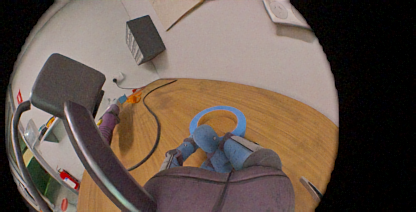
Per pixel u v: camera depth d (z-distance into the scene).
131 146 0.252
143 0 0.328
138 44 0.499
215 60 0.332
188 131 0.214
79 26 0.438
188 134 0.206
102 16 0.512
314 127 0.054
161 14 0.336
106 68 0.812
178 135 0.216
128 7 0.514
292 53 0.075
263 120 0.145
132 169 0.181
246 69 0.240
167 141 0.215
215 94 0.293
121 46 0.780
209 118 0.213
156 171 0.164
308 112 0.079
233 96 0.246
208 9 0.180
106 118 0.290
